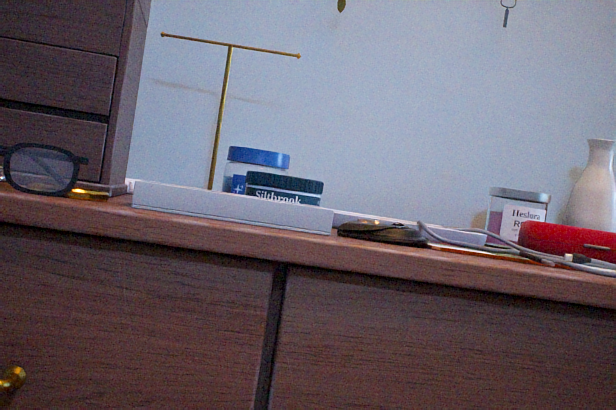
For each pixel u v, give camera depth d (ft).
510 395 2.198
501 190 3.460
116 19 2.645
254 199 2.258
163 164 3.631
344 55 3.703
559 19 3.805
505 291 2.139
